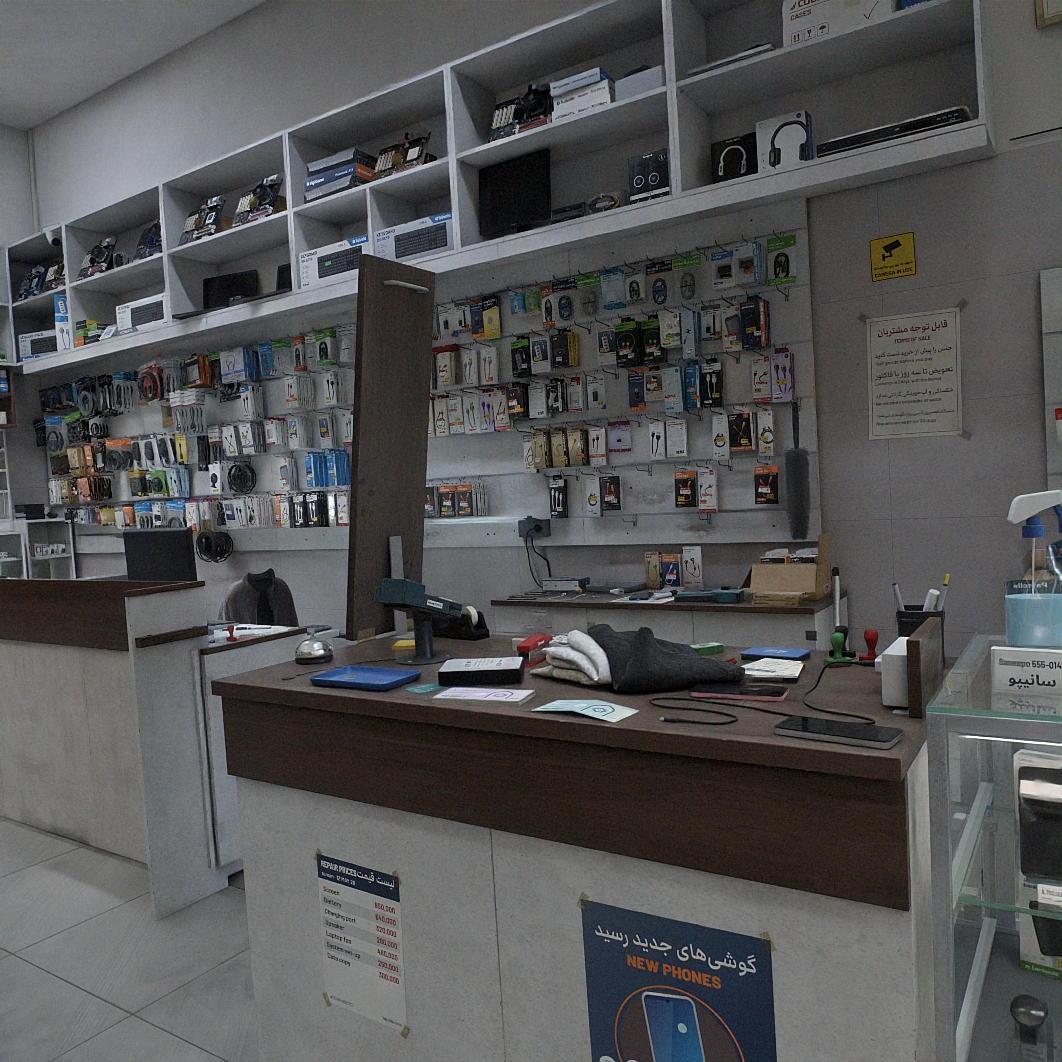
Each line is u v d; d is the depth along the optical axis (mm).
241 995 2200
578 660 1498
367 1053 1634
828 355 3102
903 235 2936
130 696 3032
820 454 3142
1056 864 1126
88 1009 2169
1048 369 2707
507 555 3928
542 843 1377
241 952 2419
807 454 3095
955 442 2896
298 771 1651
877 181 2957
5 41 4735
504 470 3868
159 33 4770
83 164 5537
